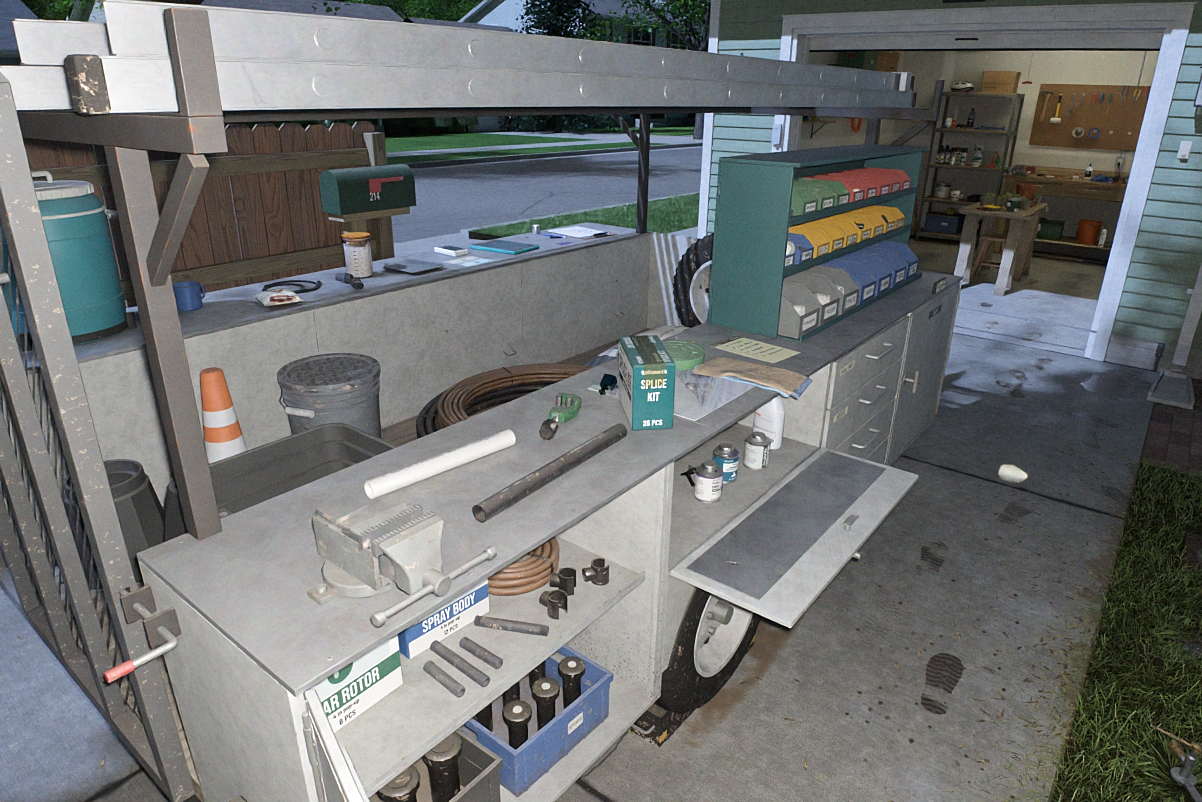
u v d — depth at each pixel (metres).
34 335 1.005
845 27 5.612
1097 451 3.820
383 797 1.289
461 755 1.479
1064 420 4.192
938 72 9.161
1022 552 2.950
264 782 1.085
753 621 2.270
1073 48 4.966
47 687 2.196
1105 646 2.434
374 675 1.281
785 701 2.208
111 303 2.162
